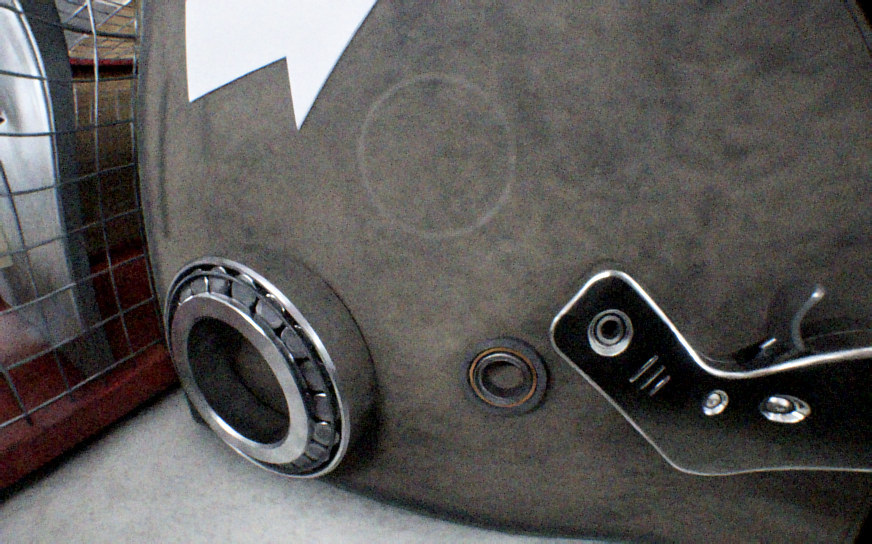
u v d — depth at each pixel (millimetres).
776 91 82
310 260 181
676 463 108
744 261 98
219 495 227
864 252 85
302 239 180
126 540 172
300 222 177
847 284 88
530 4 108
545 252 135
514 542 185
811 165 83
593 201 122
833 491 105
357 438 183
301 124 161
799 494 109
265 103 167
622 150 112
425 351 168
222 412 207
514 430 161
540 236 134
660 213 111
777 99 82
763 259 94
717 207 98
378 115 147
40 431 205
